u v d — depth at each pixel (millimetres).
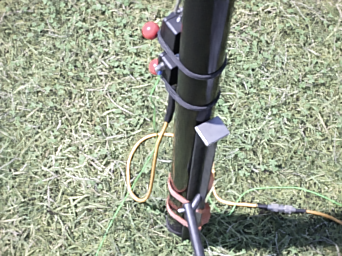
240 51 1998
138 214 1801
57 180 1836
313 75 1982
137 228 1797
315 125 1929
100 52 1988
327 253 1788
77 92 1943
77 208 1811
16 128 1893
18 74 1958
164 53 1123
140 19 2039
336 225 1816
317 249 1792
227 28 949
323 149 1903
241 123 1925
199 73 1035
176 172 1410
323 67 1999
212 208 1826
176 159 1356
